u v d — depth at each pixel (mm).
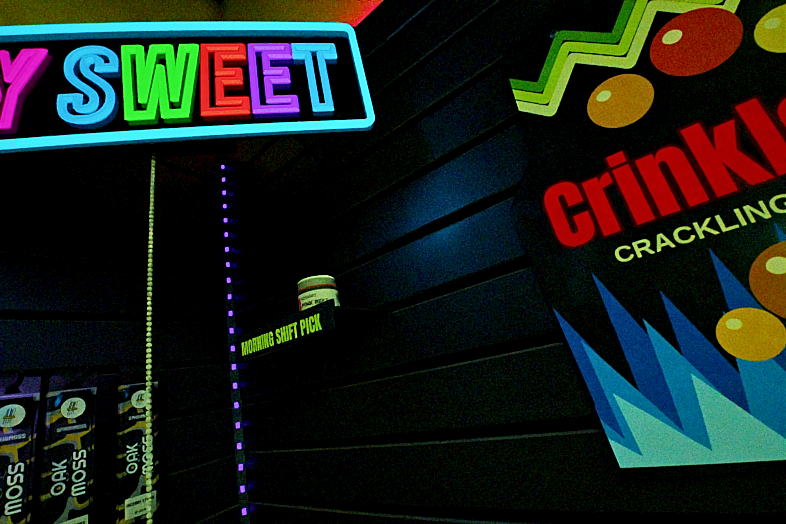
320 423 461
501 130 376
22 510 323
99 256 493
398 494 375
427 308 385
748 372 221
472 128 381
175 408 506
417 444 370
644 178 273
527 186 331
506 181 349
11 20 510
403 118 445
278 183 599
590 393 277
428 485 355
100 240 501
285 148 601
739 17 246
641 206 272
